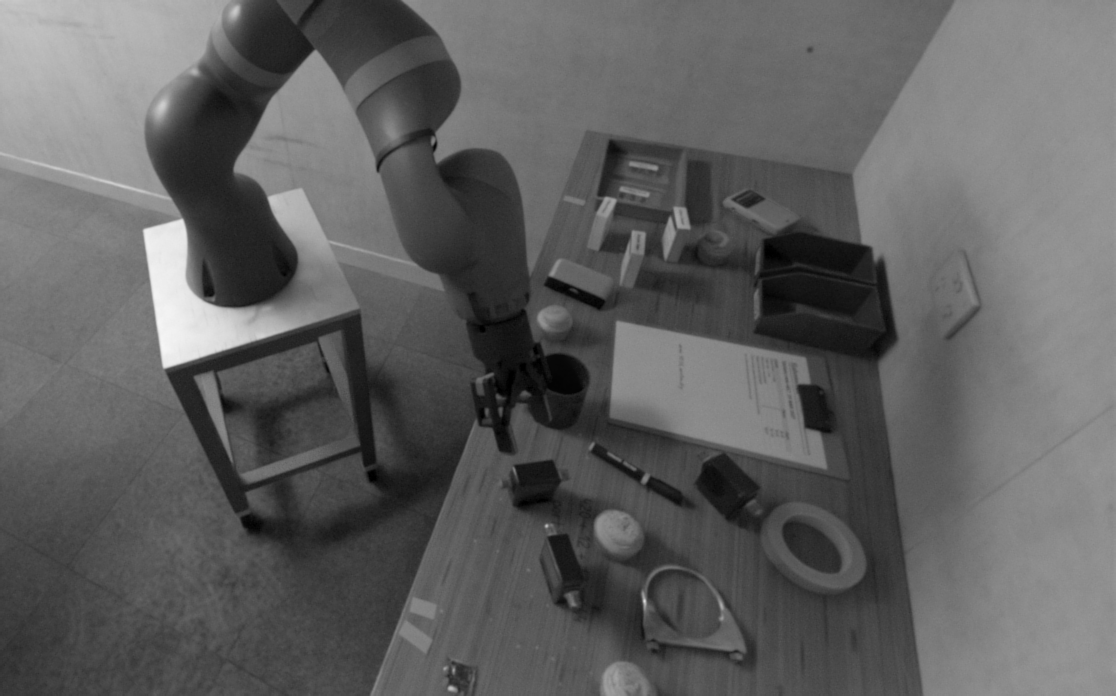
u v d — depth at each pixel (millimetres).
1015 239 768
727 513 852
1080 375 614
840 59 1248
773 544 813
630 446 952
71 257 2515
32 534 1688
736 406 984
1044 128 772
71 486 1782
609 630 777
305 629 1469
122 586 1572
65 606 1547
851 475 894
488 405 718
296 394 1952
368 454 1618
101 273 2431
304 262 1334
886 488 877
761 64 1315
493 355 739
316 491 1715
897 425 916
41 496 1767
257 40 862
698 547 839
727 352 1059
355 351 1312
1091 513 559
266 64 886
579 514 882
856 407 970
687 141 1493
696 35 1333
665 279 1195
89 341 2179
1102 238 634
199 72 1036
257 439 1847
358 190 2090
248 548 1617
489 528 879
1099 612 526
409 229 699
